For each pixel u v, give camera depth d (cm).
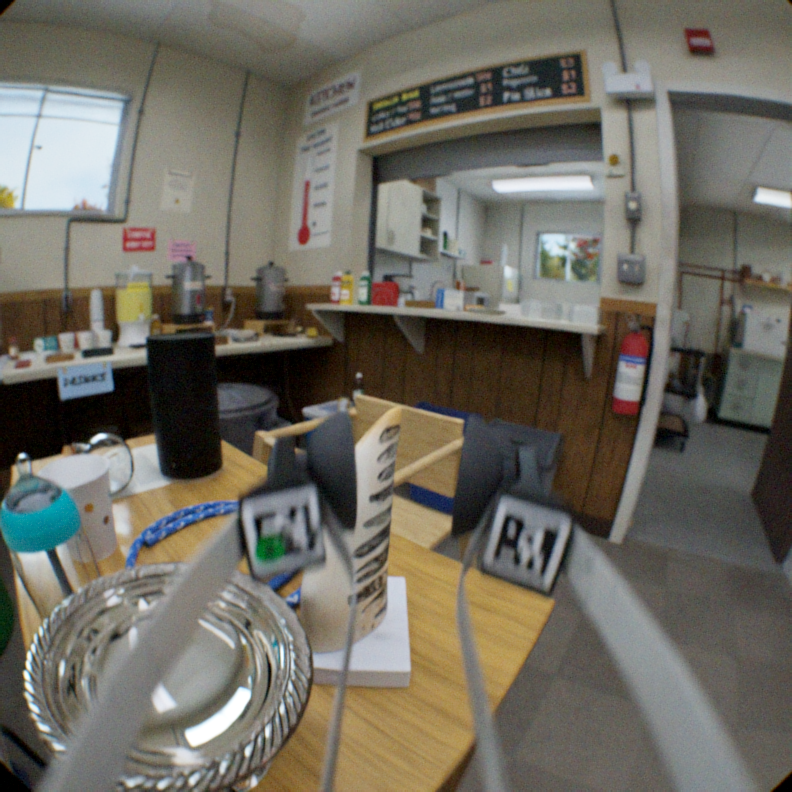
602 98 121.3
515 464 11.3
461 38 151.6
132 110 155.7
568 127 147.9
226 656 16.4
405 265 402.5
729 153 202.1
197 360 44.5
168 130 179.3
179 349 42.6
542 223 486.0
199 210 214.1
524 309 196.0
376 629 24.1
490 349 176.4
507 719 71.1
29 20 73.5
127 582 16.8
